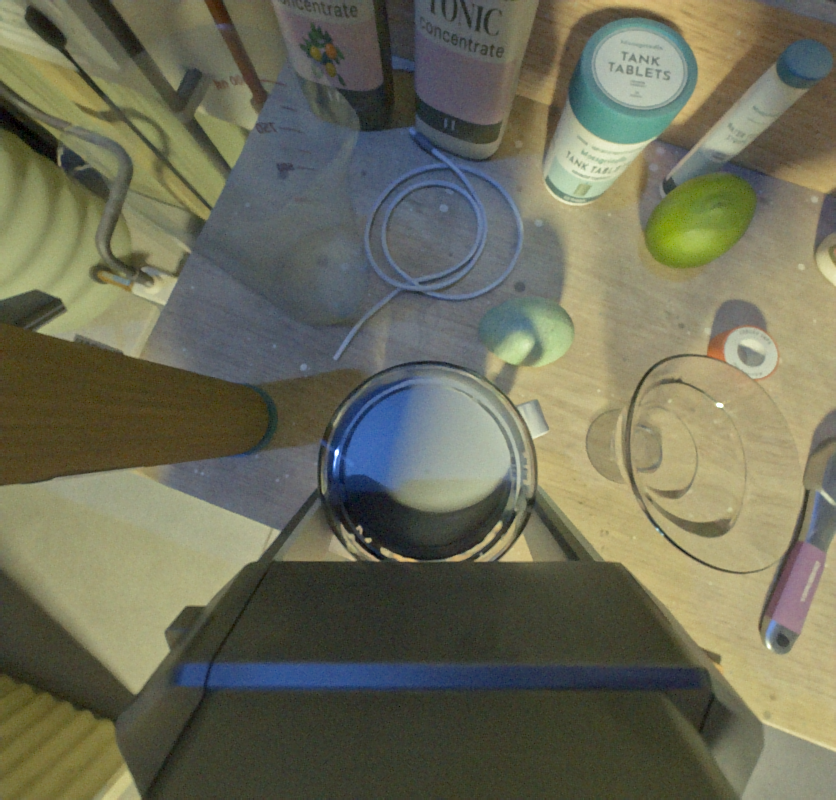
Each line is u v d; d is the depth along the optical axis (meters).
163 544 1.073
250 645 0.052
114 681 1.019
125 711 0.053
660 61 0.212
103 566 1.064
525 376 0.277
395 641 0.053
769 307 0.286
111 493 1.095
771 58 0.231
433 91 0.256
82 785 0.812
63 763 0.834
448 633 0.054
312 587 0.064
